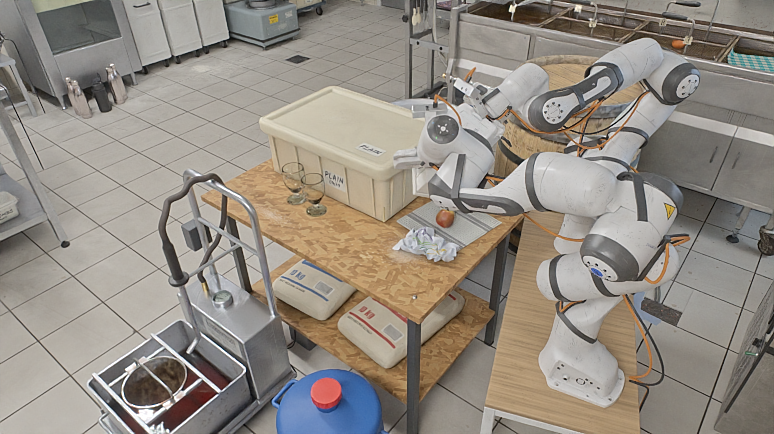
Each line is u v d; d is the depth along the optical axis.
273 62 5.076
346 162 1.728
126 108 4.286
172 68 4.989
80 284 2.630
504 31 3.042
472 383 2.130
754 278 2.592
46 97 4.489
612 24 3.209
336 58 5.137
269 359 1.871
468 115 1.489
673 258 0.974
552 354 1.392
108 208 3.156
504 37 3.059
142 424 1.617
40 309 2.496
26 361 2.252
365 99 2.073
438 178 1.180
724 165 2.647
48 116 4.188
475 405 2.049
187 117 4.137
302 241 1.730
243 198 1.564
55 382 2.164
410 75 3.879
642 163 2.905
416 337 1.594
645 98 1.554
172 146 3.761
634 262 0.904
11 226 2.624
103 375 1.797
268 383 1.920
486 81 3.276
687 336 2.308
